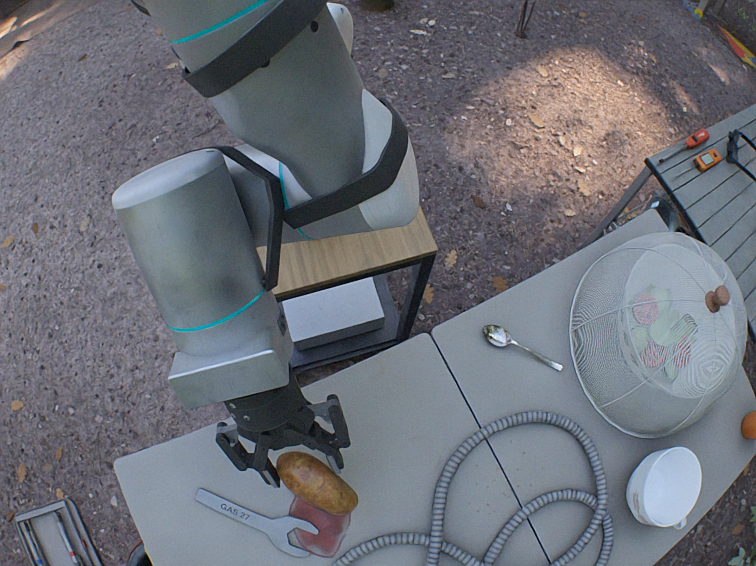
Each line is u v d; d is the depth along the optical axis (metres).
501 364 0.615
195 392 0.333
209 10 0.209
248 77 0.249
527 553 0.492
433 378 0.608
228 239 0.324
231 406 0.383
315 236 0.392
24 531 1.046
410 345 0.629
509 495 0.532
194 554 0.492
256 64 0.240
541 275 0.673
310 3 0.233
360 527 0.519
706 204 0.764
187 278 0.312
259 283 0.356
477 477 0.546
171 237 0.298
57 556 1.060
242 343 0.345
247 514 0.518
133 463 0.545
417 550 0.503
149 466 0.545
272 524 0.514
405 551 0.503
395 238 0.796
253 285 0.348
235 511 0.520
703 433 0.545
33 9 2.660
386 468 0.555
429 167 1.760
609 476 0.533
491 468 0.551
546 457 0.554
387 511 0.529
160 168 0.310
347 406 0.592
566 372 0.606
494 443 0.566
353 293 1.273
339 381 0.607
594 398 0.575
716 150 0.836
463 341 0.630
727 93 2.129
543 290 0.662
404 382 0.606
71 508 1.159
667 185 0.780
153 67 2.076
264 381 0.338
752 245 0.721
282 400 0.394
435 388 0.602
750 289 0.676
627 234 0.705
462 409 0.588
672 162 0.808
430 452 0.564
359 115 0.310
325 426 0.580
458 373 0.610
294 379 0.418
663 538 0.475
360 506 0.532
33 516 1.103
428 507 0.530
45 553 1.056
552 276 0.672
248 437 0.429
